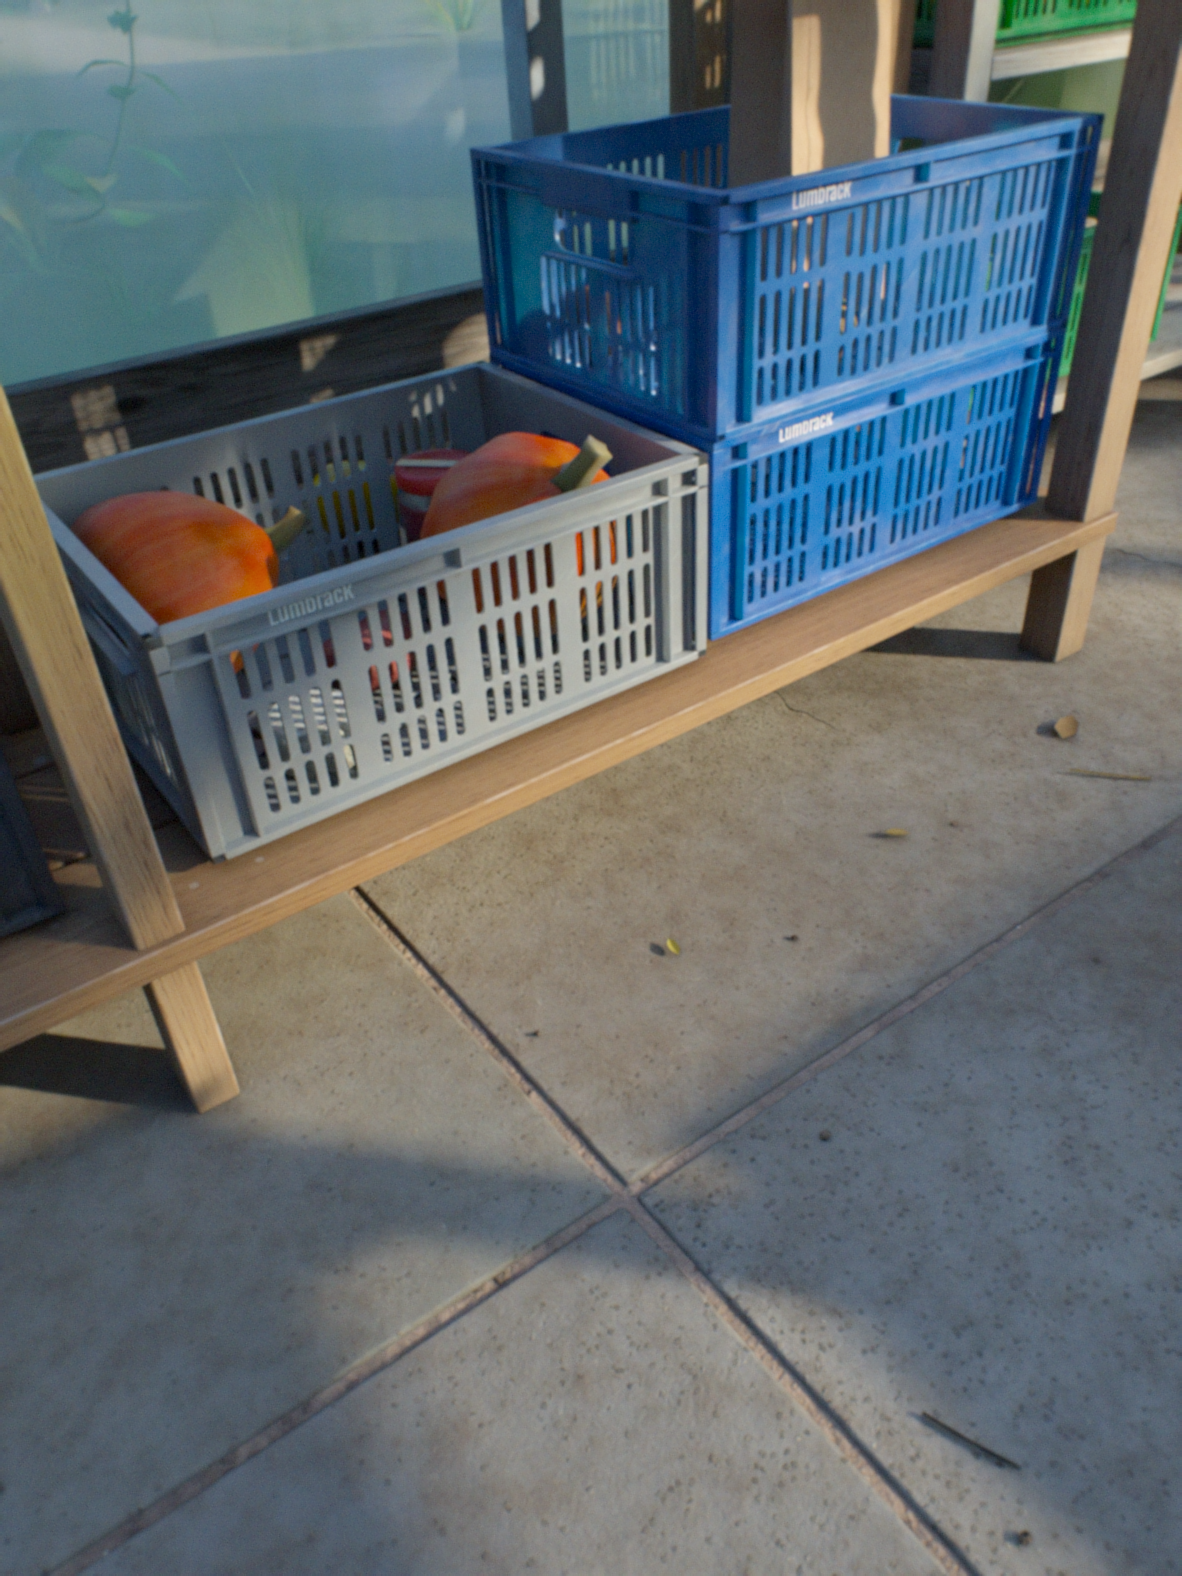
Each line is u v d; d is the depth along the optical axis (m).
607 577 0.847
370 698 0.775
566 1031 0.840
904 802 1.031
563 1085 0.802
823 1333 0.656
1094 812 1.007
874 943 0.895
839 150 0.991
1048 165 0.983
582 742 0.861
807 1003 0.851
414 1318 0.674
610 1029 0.840
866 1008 0.844
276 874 0.759
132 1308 0.688
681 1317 0.667
